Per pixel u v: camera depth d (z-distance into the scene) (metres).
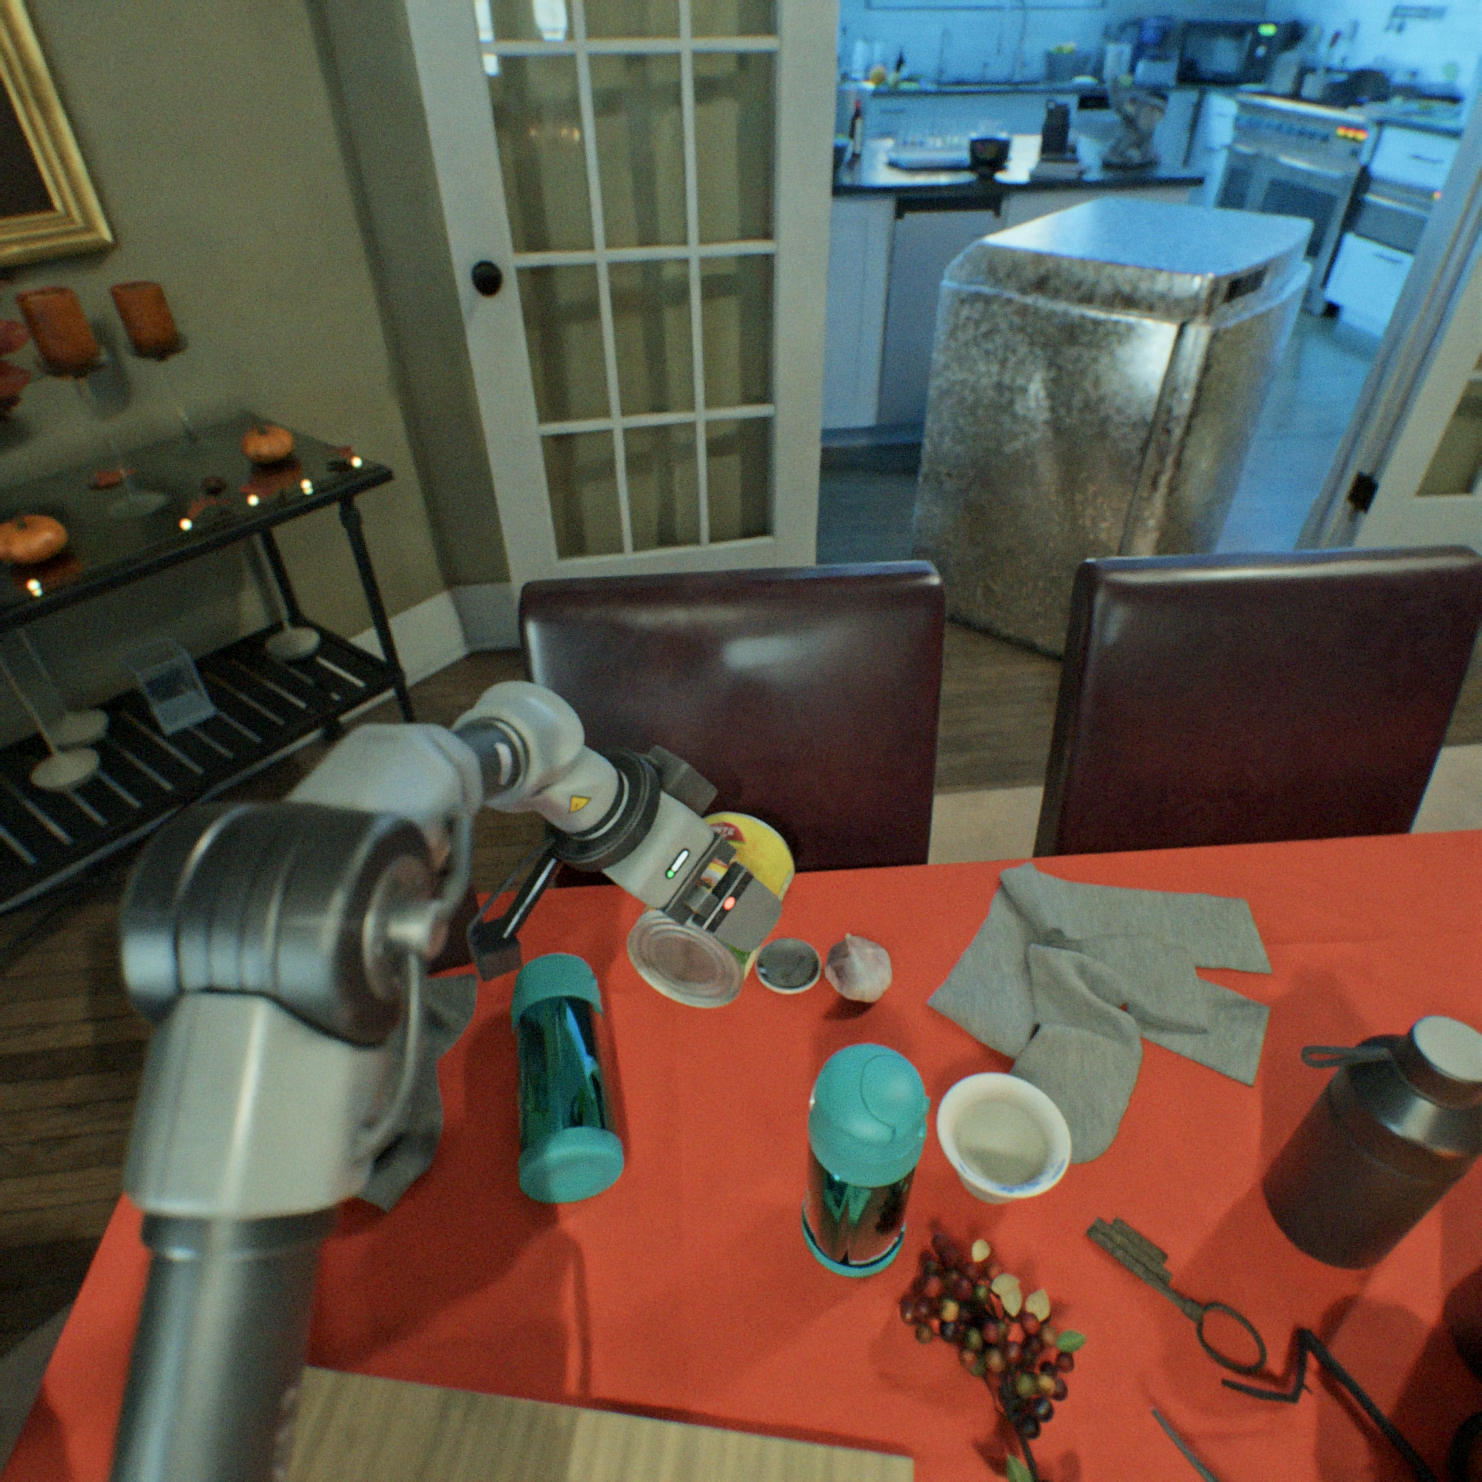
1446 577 0.924
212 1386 0.226
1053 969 0.792
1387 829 1.039
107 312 1.652
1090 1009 0.772
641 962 0.593
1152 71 5.855
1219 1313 0.610
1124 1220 0.656
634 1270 0.631
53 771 1.644
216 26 1.620
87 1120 1.532
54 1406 0.571
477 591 2.508
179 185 1.665
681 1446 0.540
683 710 0.913
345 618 2.269
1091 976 0.786
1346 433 2.720
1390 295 4.625
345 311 1.986
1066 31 6.083
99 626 1.837
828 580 0.902
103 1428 0.563
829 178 1.964
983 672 2.513
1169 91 5.824
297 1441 0.542
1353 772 0.995
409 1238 0.648
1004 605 2.553
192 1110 0.231
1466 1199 0.667
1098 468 2.203
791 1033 0.773
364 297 2.007
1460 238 2.301
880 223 3.170
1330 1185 0.594
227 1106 0.231
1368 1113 0.553
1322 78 5.017
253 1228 0.232
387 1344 0.597
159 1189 0.227
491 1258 0.637
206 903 0.238
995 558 2.498
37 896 1.906
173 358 1.762
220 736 1.770
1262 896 0.886
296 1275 0.242
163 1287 0.231
